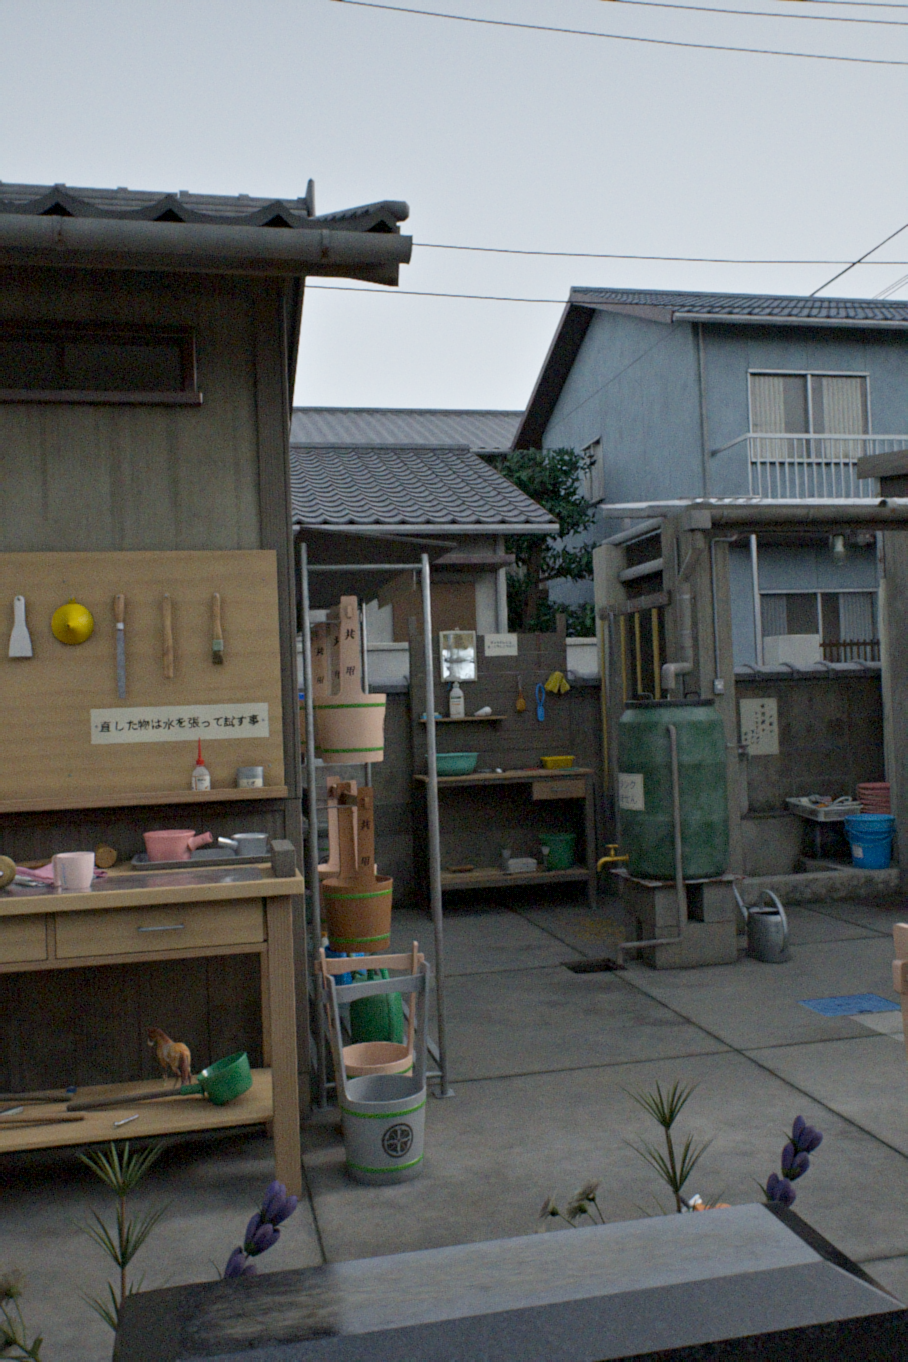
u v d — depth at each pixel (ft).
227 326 11.241
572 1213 4.320
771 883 21.284
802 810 23.918
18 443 10.788
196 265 9.261
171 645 10.762
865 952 17.311
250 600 11.080
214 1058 10.993
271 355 11.294
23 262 8.990
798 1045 12.908
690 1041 13.210
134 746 10.805
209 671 10.975
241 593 11.063
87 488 10.910
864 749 24.950
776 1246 3.070
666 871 16.738
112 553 10.817
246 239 9.012
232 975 11.053
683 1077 11.978
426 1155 10.169
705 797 16.759
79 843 10.775
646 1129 10.581
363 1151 9.583
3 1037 10.592
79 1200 9.502
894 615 21.760
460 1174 9.731
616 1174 9.610
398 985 9.971
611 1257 3.044
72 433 10.896
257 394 11.252
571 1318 2.792
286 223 10.016
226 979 11.040
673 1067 12.312
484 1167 9.859
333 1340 2.703
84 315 10.953
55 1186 9.804
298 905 11.191
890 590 21.859
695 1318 2.812
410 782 22.779
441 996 11.713
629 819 17.121
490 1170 9.791
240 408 11.244
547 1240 3.154
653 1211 8.894
